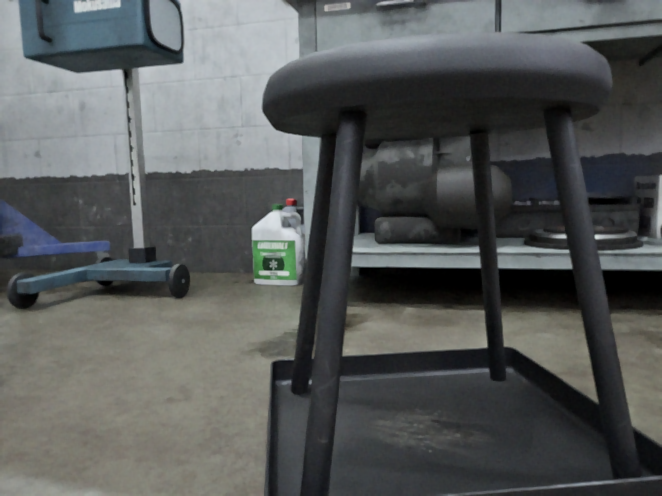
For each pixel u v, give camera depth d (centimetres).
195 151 220.6
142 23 150.4
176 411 82.4
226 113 215.3
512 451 49.9
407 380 68.9
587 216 42.5
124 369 102.9
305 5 142.6
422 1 135.1
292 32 204.9
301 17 143.2
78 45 155.3
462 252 140.2
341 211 40.5
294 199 202.4
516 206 169.7
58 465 66.9
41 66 234.2
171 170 224.3
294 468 47.9
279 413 59.8
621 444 42.2
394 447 51.3
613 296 156.6
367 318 138.0
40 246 204.4
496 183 139.1
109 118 228.8
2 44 237.8
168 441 72.5
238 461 66.6
